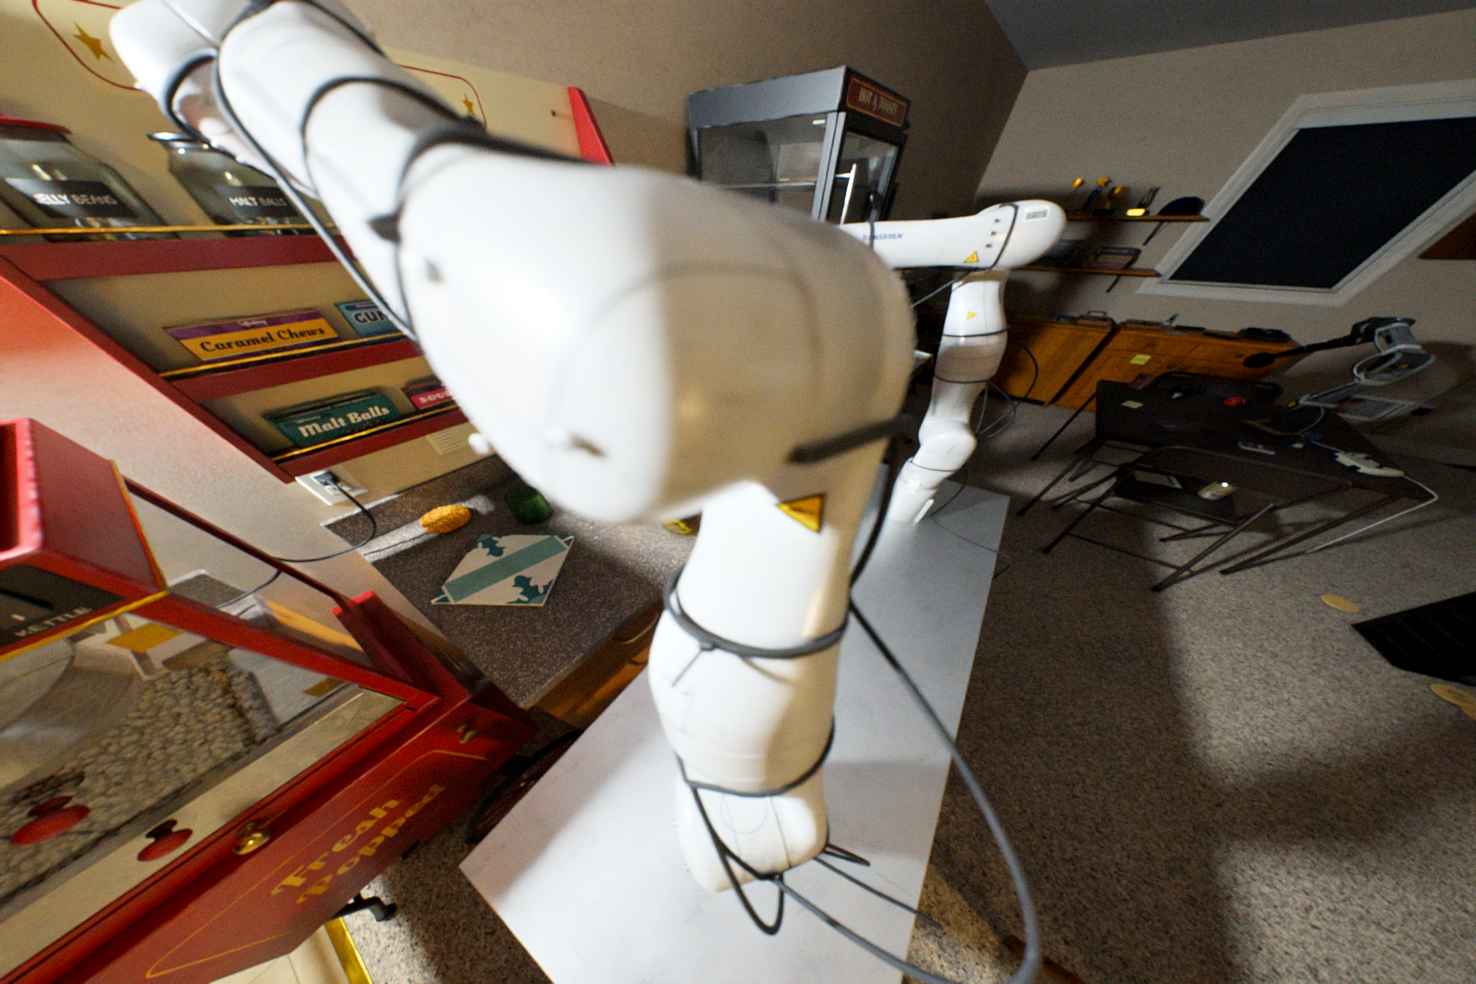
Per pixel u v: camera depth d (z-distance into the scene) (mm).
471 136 65
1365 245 2201
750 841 256
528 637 649
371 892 939
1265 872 963
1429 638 1371
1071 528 1774
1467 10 1690
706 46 853
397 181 67
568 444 59
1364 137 2003
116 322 479
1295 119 2051
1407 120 1907
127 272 407
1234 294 2549
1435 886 942
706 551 171
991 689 1334
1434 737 1209
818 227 77
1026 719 1255
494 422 80
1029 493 2263
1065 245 2673
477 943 873
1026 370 3138
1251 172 2225
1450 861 978
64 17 373
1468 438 2428
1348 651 1446
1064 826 1036
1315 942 870
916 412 3185
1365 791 1097
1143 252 2649
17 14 358
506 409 71
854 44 1183
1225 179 2290
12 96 374
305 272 575
